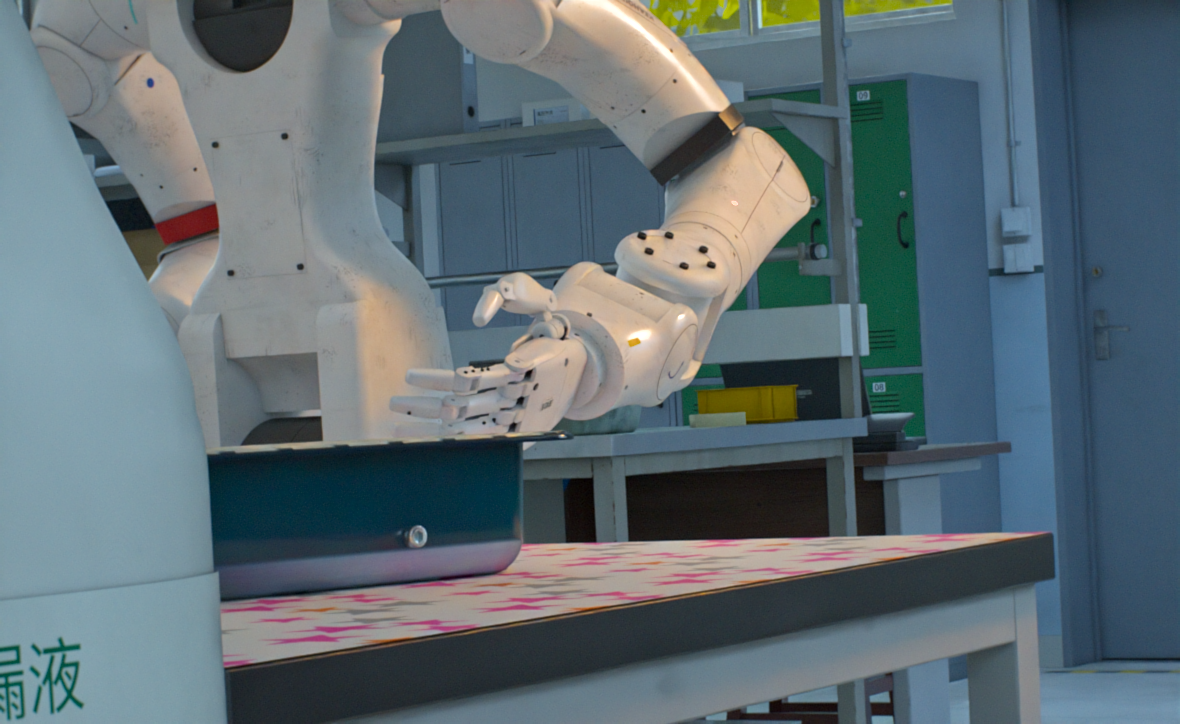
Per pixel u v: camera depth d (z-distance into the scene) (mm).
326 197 2430
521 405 1953
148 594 303
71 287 300
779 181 2400
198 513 315
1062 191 8966
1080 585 8938
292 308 2431
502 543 1679
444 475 1650
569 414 2051
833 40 5658
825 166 8785
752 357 5713
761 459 5374
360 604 1489
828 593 1580
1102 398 9006
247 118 2429
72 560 293
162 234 2707
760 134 2431
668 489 6191
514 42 2334
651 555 1824
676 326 2064
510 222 9418
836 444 5614
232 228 2453
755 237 2308
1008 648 1817
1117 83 8956
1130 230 8943
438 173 9568
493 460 1675
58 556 291
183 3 2460
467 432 1924
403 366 2430
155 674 303
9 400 287
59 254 301
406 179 6224
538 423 1978
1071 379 8951
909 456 5821
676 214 2290
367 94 2451
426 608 1435
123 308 308
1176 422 8872
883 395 8693
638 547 1933
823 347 5627
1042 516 8908
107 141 2634
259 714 1161
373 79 2455
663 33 2389
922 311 8617
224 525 1547
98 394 299
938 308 8686
